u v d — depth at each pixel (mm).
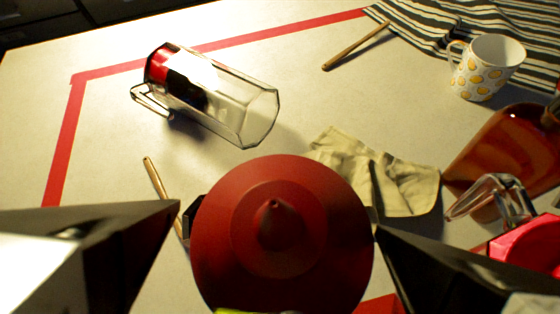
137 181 492
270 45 642
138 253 79
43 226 61
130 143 538
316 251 93
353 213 117
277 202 70
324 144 489
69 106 609
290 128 516
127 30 735
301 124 518
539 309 52
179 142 526
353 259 108
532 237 174
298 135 506
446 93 519
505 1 632
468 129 475
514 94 502
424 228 400
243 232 97
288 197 101
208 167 491
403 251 97
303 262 92
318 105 536
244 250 94
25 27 816
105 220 74
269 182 104
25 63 710
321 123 514
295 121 523
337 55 584
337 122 511
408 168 444
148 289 397
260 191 103
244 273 100
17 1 757
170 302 386
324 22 664
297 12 696
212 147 512
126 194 481
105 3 811
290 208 81
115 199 478
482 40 478
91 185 498
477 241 384
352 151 473
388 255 109
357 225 115
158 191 460
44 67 692
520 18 599
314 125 513
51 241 50
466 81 481
